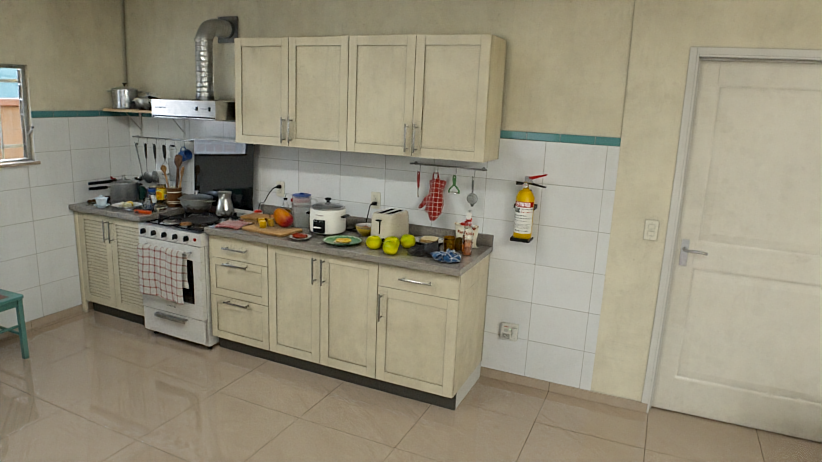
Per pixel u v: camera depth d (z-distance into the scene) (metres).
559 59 3.249
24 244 4.084
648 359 3.327
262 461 2.800
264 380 3.617
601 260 3.348
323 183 4.065
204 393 3.419
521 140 3.420
